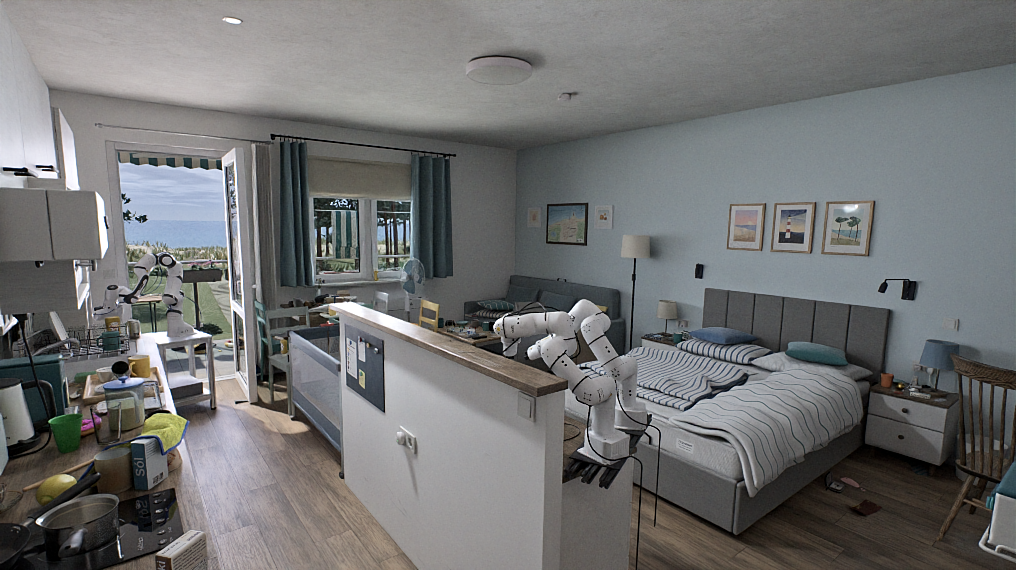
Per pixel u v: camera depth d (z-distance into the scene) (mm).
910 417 3352
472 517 1934
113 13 2545
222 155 4894
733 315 4619
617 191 5655
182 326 4215
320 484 3116
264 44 2962
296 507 2862
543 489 1578
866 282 3816
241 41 2917
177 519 1219
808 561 2458
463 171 6531
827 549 2552
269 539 2571
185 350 6274
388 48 3001
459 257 6648
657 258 5295
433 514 2195
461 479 1980
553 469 1590
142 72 3559
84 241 898
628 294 5636
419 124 5296
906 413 3368
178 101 4416
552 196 6507
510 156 6968
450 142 6364
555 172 6430
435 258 6265
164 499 1304
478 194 6716
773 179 4303
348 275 5787
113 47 3049
